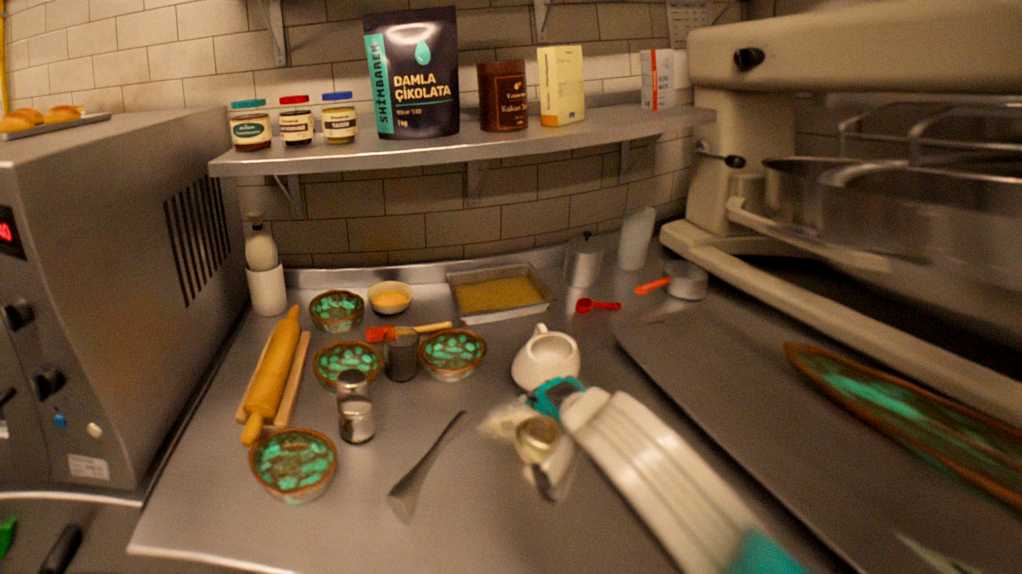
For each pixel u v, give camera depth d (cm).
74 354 33.9
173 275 62.2
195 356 62.9
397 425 47.0
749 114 59.9
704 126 68.3
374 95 77.9
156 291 56.0
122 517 36.8
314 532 30.7
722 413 36.9
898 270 44.3
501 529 29.9
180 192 69.4
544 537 29.5
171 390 51.4
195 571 29.9
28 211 33.6
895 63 41.9
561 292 75.2
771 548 16.3
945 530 32.9
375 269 94.2
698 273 57.7
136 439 37.8
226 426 48.3
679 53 79.9
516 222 90.4
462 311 76.3
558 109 68.5
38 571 36.1
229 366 66.2
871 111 43.2
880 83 42.9
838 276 59.4
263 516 32.3
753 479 34.0
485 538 29.5
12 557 39.5
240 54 96.3
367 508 32.4
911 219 42.5
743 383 39.9
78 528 37.7
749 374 40.9
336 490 34.9
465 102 90.1
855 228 45.1
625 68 83.5
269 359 61.2
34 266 33.2
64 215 39.4
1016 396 40.6
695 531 16.8
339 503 33.2
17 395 37.1
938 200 51.4
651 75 67.1
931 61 40.6
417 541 29.5
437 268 92.1
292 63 94.7
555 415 26.6
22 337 35.5
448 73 73.2
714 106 64.7
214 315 74.8
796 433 36.3
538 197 89.2
